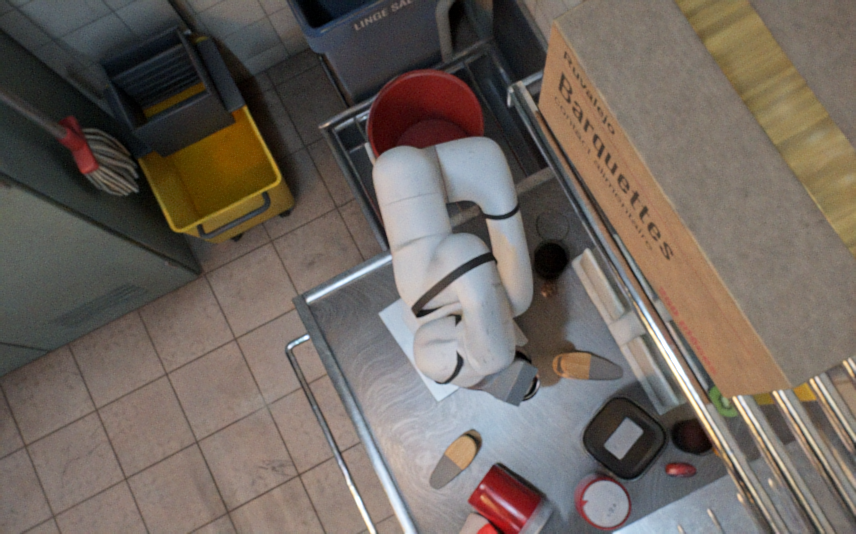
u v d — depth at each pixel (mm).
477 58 2260
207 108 2100
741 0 712
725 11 712
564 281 1486
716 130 696
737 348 722
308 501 2330
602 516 1298
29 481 2392
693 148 695
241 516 2336
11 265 1801
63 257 1882
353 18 1925
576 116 801
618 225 864
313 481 2339
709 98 702
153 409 2405
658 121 701
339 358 1488
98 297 2197
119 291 2228
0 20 1878
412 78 2015
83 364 2442
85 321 2308
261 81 2564
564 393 1451
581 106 770
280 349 2412
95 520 2360
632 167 725
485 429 1449
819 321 662
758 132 694
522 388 1102
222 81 2180
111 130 2326
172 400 2406
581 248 1495
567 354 1405
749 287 670
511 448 1440
